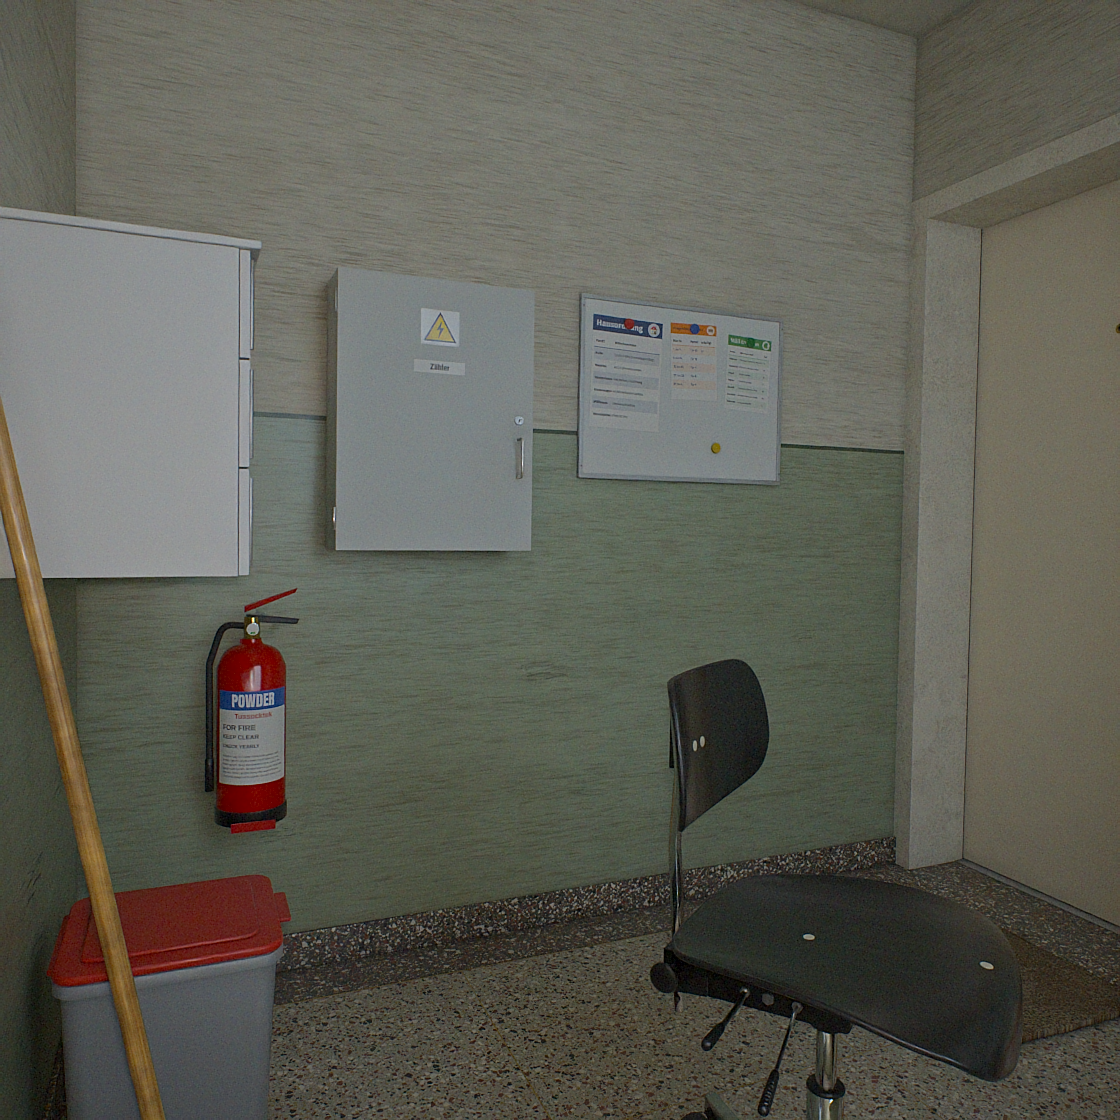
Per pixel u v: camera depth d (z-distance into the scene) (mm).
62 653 1688
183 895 1516
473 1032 1849
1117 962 2193
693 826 2529
